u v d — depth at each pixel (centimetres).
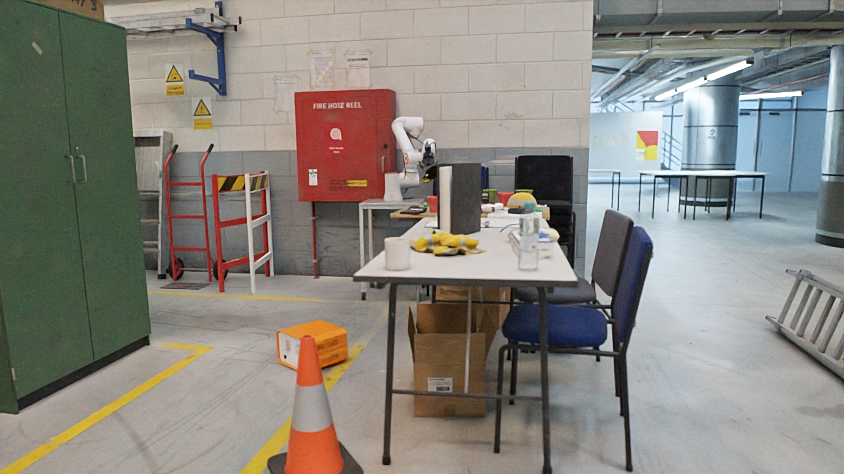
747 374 270.2
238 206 502.7
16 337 230.7
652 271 504.2
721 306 388.9
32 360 238.9
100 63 275.0
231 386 264.2
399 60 455.1
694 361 288.7
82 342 267.8
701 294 422.1
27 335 236.3
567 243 412.8
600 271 263.3
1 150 222.0
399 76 457.3
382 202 410.5
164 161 492.7
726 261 544.7
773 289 433.5
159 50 492.1
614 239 248.6
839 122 602.9
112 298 288.0
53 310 250.2
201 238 514.8
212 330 348.3
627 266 202.3
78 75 261.2
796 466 189.4
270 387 263.1
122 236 294.7
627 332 182.8
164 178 492.4
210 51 483.5
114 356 295.3
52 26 244.7
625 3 547.8
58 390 257.9
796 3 519.2
